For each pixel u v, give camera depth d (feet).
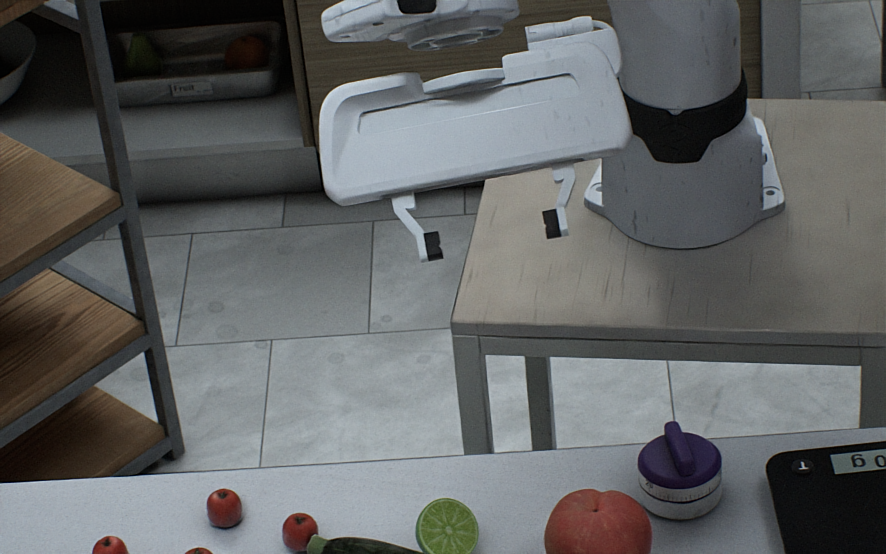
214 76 12.976
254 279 12.504
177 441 11.346
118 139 10.330
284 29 13.243
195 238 12.853
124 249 10.695
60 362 10.694
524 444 11.252
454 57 12.343
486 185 7.480
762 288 6.931
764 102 7.727
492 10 4.972
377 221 12.831
